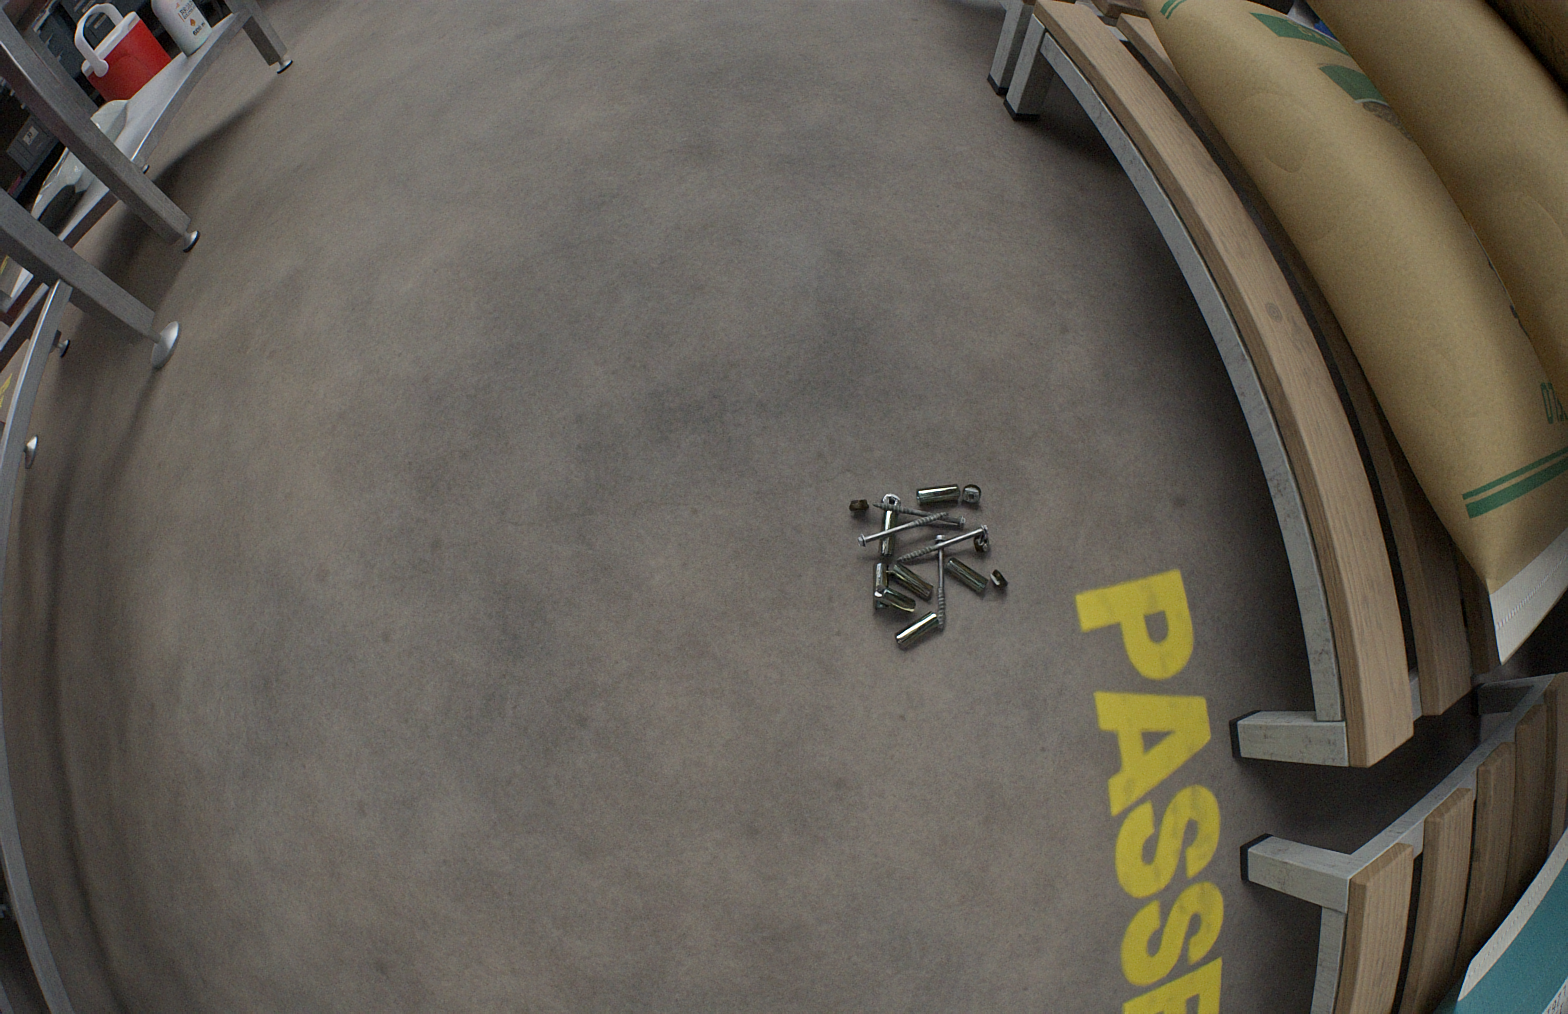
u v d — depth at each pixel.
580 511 0.432
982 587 0.405
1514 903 0.176
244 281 0.515
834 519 0.427
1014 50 0.473
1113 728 0.387
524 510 0.434
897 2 0.589
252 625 0.416
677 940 0.361
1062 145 0.517
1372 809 0.353
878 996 0.348
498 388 0.458
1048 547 0.420
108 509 0.452
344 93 0.602
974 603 0.412
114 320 0.391
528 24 0.604
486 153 0.531
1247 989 0.324
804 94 0.535
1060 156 0.513
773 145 0.515
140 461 0.464
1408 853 0.213
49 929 0.285
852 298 0.469
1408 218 0.183
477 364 0.465
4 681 0.391
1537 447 0.148
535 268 0.486
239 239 0.537
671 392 0.453
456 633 0.413
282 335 0.488
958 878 0.368
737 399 0.450
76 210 0.365
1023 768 0.384
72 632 0.414
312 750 0.391
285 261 0.515
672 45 0.567
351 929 0.354
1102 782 0.379
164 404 0.481
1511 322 0.152
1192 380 0.451
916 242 0.483
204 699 0.399
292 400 0.467
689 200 0.499
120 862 0.346
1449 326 0.175
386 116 0.570
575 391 0.455
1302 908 0.338
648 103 0.538
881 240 0.483
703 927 0.363
